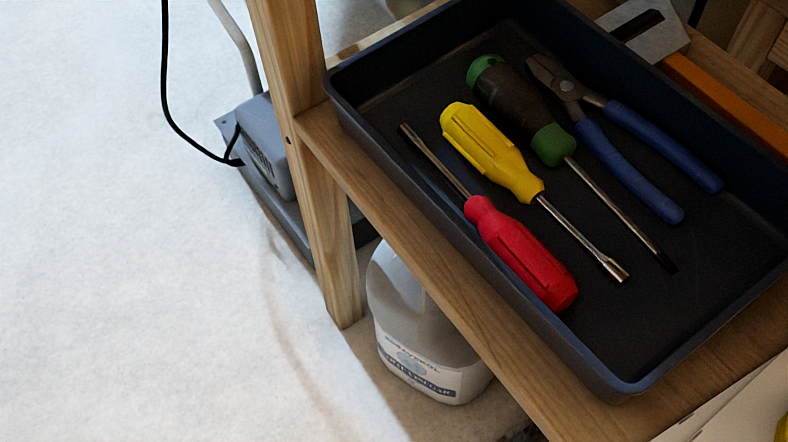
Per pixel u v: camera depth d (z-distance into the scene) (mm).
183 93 1157
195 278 979
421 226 517
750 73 582
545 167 537
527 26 605
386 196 532
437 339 754
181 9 1261
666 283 483
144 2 1273
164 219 1031
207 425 872
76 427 877
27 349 933
